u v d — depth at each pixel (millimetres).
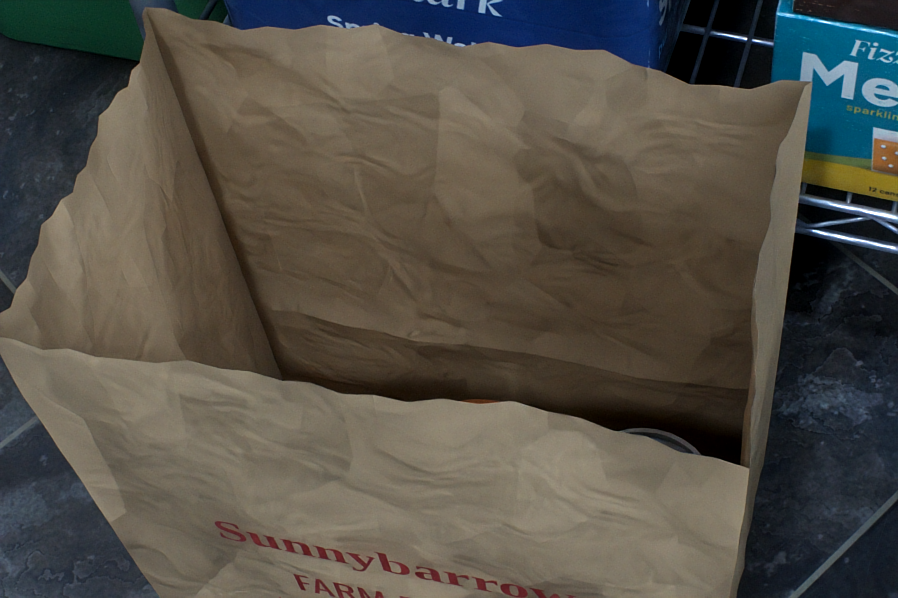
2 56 1160
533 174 723
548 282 798
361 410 573
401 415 571
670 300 781
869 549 870
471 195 753
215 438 625
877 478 894
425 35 828
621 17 769
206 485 660
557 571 654
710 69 1080
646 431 797
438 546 667
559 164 711
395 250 812
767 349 724
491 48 661
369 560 682
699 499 567
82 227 655
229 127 753
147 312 728
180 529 727
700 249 740
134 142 685
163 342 751
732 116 649
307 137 747
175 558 762
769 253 611
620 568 639
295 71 702
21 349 603
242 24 876
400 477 613
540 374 881
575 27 783
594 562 639
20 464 957
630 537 616
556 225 750
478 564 672
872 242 827
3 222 1068
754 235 719
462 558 669
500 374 893
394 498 635
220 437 623
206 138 768
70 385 611
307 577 721
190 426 620
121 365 588
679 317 791
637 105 660
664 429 897
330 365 932
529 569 660
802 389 932
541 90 675
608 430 549
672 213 723
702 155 680
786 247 714
